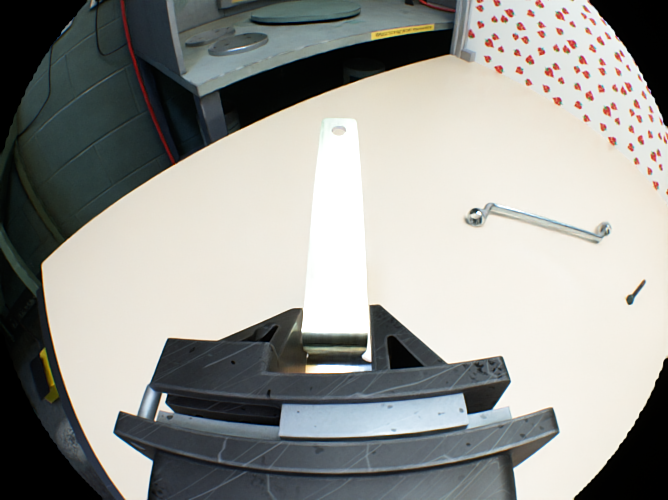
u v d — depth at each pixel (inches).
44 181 35.15
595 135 26.08
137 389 11.55
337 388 2.56
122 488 7.93
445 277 15.37
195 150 54.54
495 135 23.49
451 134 23.15
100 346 12.62
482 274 15.43
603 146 24.80
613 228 17.45
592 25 17.34
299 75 63.19
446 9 39.76
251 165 20.71
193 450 2.05
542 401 11.08
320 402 2.51
